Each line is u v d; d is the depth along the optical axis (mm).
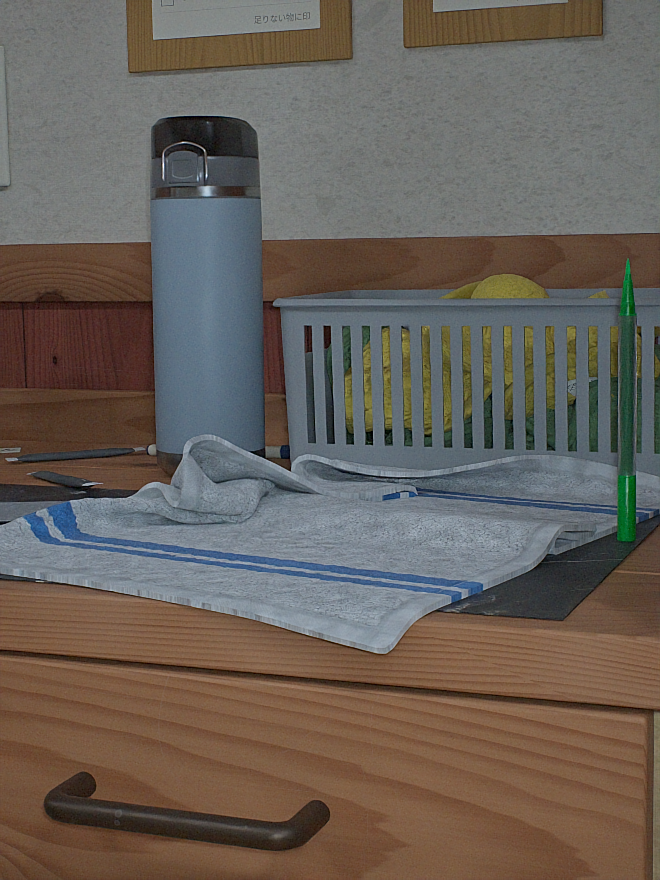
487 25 1211
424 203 1254
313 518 921
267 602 748
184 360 1129
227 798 768
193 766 772
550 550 849
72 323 1376
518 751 710
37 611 796
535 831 711
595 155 1200
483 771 717
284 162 1293
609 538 897
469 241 1226
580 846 704
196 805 775
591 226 1207
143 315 1349
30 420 1391
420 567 811
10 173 1389
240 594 761
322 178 1283
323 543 879
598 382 1028
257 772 760
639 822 693
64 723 797
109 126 1348
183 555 853
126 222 1353
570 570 814
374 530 890
